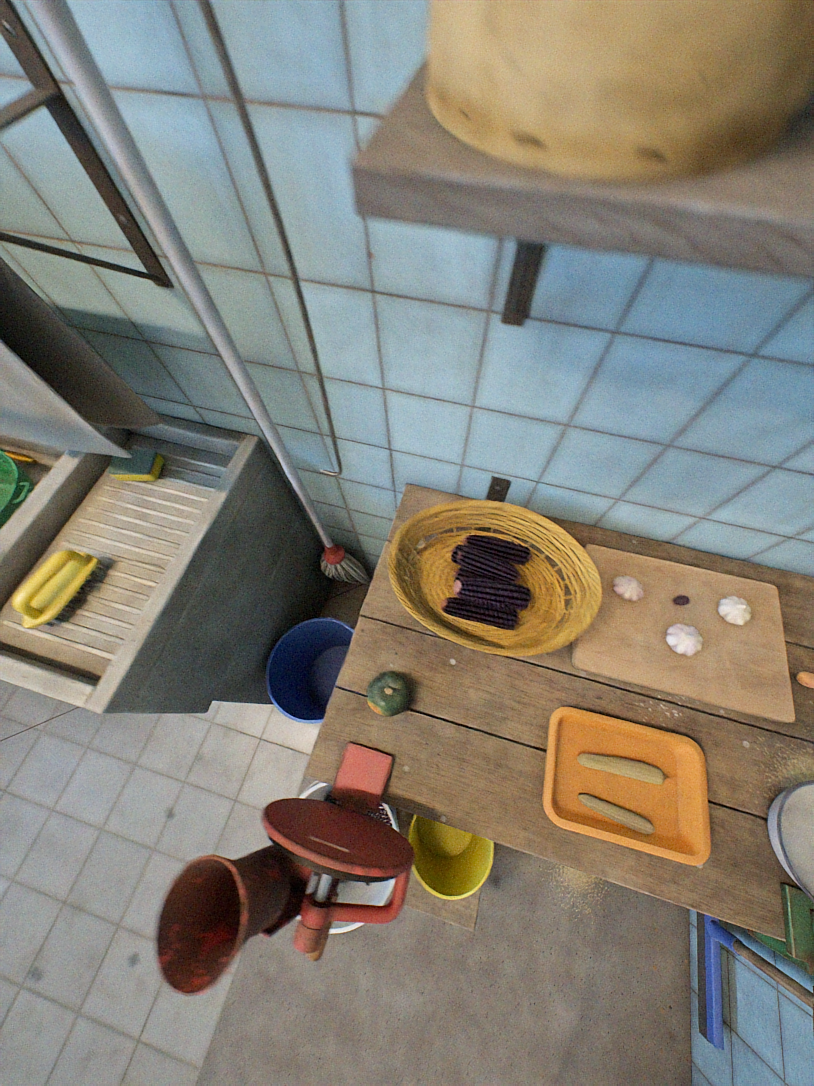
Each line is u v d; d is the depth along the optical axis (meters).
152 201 0.365
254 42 0.304
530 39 0.148
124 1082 1.001
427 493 0.812
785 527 0.629
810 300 0.353
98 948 1.112
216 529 0.753
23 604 0.645
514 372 0.508
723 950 0.994
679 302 0.383
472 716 0.629
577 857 0.549
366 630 0.691
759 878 0.537
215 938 0.373
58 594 0.694
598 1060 1.007
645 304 0.393
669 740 0.583
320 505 1.058
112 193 0.439
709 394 0.460
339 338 0.537
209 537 0.739
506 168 0.180
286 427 0.767
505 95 0.165
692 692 0.619
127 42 0.324
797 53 0.146
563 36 0.143
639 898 1.144
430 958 1.094
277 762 1.306
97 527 0.798
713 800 0.576
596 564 0.715
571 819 0.545
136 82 0.346
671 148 0.163
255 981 1.079
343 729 0.623
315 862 0.388
